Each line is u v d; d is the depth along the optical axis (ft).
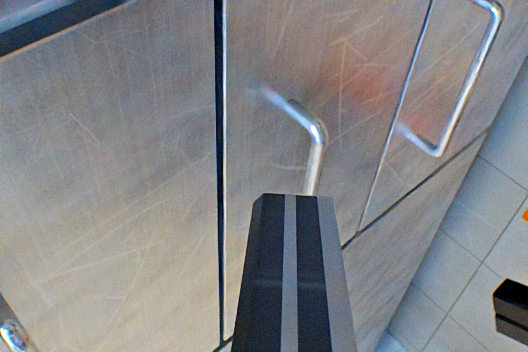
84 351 1.418
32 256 1.055
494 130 3.383
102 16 0.831
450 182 3.026
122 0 0.852
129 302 1.420
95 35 0.842
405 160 2.249
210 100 1.133
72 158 0.968
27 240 1.018
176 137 1.132
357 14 1.314
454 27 1.755
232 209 1.491
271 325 0.236
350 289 2.973
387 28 1.458
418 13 1.526
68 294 1.214
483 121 2.707
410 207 2.769
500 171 3.505
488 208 3.738
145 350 1.668
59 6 0.848
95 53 0.862
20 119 0.843
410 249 3.397
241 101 1.210
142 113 1.019
